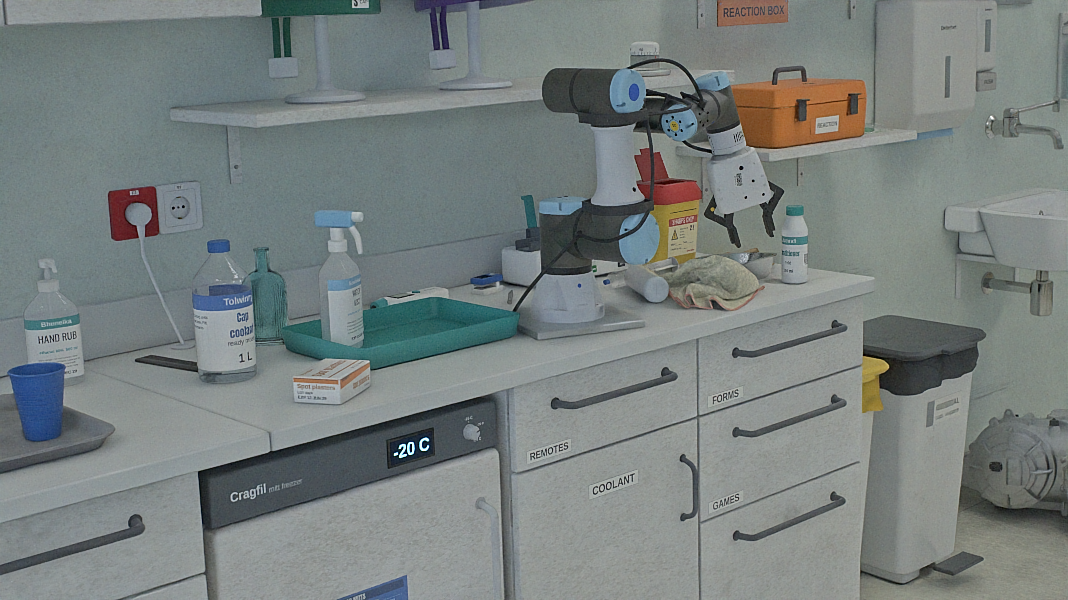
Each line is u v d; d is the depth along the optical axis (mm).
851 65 3865
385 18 2853
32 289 2444
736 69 3561
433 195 2985
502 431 2430
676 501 2699
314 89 2595
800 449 2933
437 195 2992
